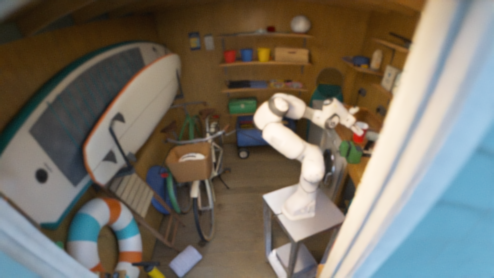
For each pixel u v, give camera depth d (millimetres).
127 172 1075
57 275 480
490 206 286
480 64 90
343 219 1261
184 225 2269
